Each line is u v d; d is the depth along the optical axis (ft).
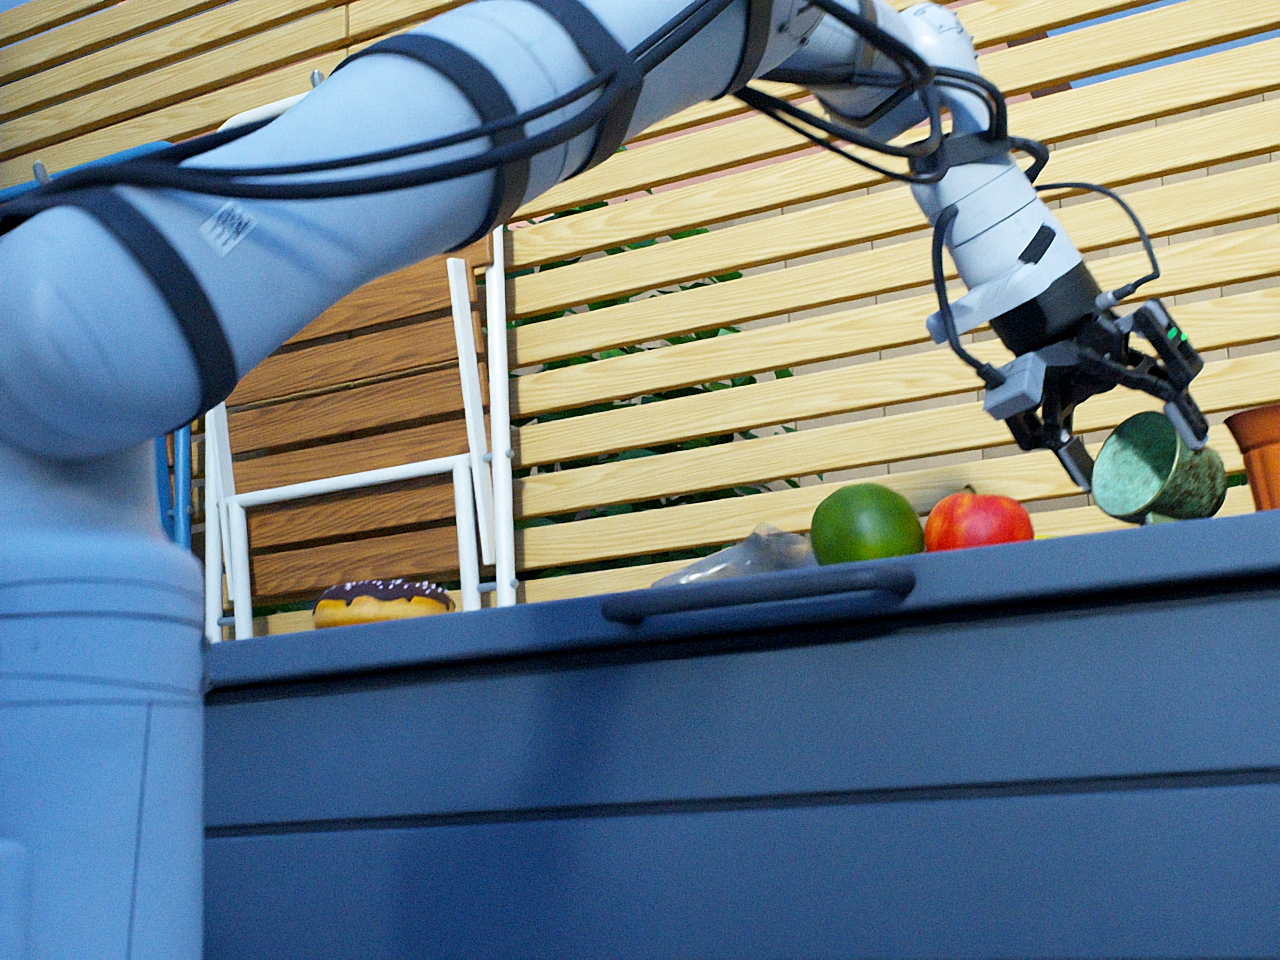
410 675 4.178
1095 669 3.338
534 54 2.638
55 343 2.088
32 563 2.094
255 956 4.275
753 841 3.647
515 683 4.006
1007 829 3.379
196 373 2.197
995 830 3.391
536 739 3.955
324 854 4.213
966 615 3.498
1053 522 5.567
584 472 6.500
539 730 3.954
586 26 2.705
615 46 2.713
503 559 6.355
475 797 4.016
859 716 3.568
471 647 4.001
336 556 6.871
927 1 6.071
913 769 3.493
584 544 6.457
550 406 6.622
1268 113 5.411
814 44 3.560
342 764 4.225
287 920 4.241
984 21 5.948
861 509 3.942
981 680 3.449
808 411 6.069
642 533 6.337
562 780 3.904
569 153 2.708
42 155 8.329
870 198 6.064
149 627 2.132
